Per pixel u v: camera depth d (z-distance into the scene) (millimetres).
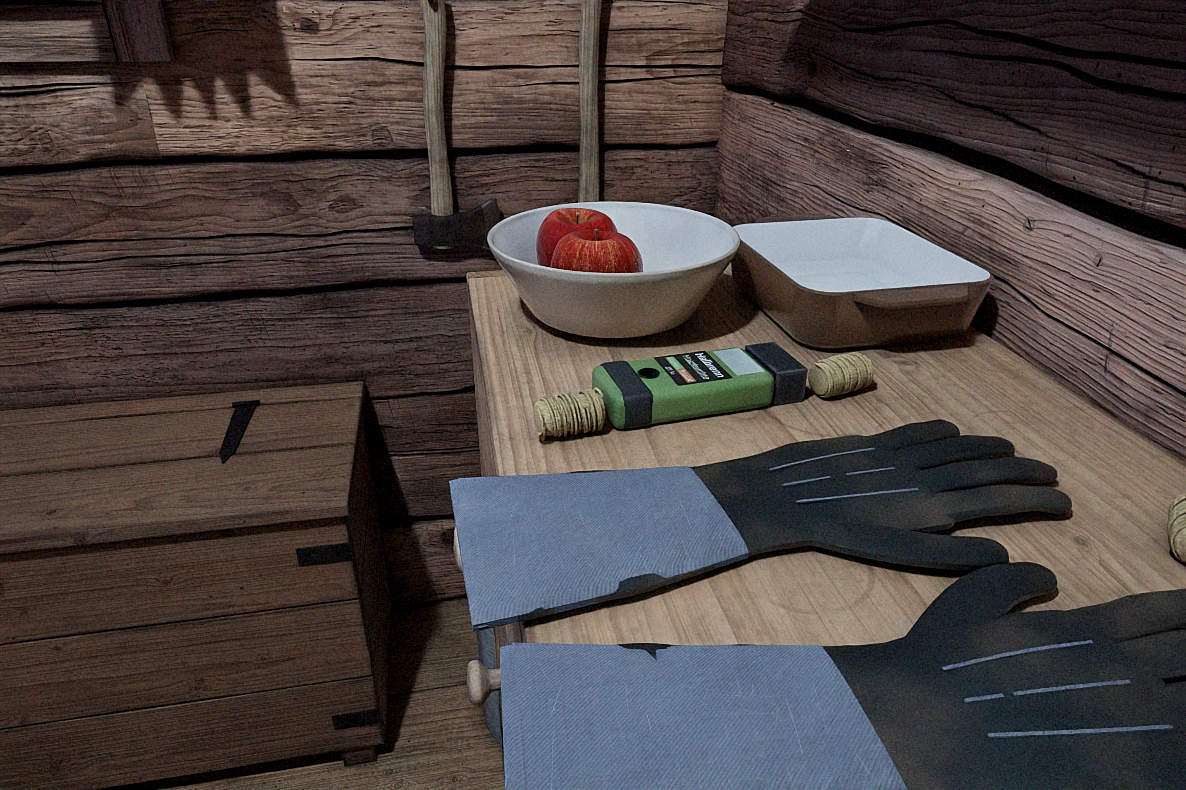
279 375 1309
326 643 1133
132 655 1079
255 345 1280
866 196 850
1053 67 575
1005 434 517
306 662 1142
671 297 599
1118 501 451
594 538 397
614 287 576
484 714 1342
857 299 595
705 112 1245
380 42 1112
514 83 1170
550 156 1231
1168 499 453
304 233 1207
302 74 1113
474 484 441
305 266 1231
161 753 1168
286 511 1007
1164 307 503
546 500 426
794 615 370
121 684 1097
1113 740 292
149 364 1261
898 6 760
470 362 1363
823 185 943
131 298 1205
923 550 391
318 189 1181
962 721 301
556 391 570
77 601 1024
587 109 1170
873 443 480
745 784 276
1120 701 307
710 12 1180
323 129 1149
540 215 730
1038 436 515
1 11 996
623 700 308
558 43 1157
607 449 500
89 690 1091
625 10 1155
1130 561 404
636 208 749
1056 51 575
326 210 1198
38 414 1225
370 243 1238
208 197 1159
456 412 1404
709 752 287
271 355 1291
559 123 1208
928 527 414
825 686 316
